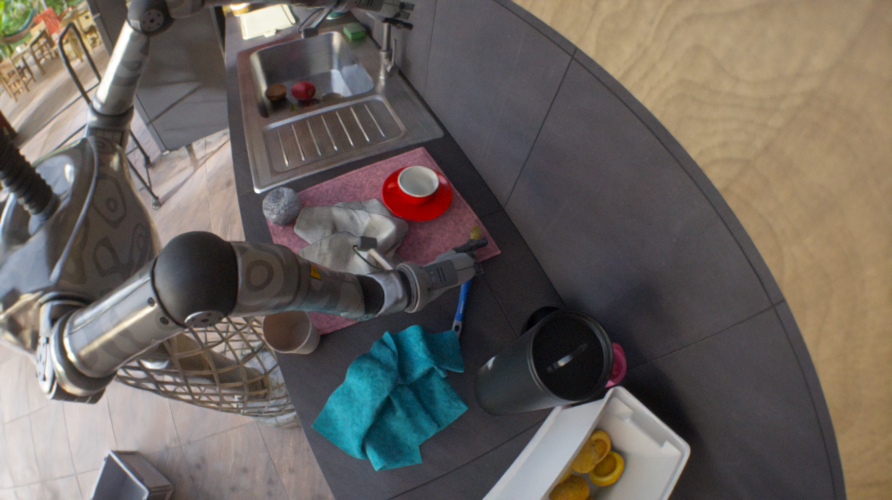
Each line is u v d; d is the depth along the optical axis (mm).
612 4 76
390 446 542
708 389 405
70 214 219
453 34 693
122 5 880
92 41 2680
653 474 435
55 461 870
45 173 226
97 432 1052
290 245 704
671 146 360
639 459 503
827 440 197
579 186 556
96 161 263
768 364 296
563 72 474
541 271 754
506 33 544
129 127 365
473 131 803
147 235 351
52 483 795
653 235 444
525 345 380
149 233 358
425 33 800
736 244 316
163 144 1774
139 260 329
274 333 557
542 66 509
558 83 496
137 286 186
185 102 1638
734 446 360
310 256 678
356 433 523
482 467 555
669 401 494
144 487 864
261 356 1258
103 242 259
